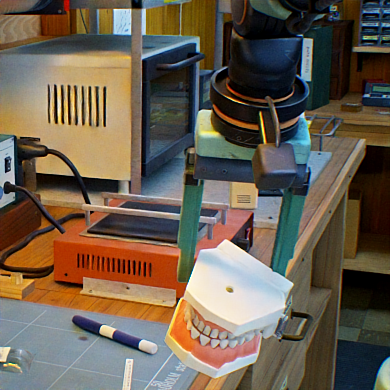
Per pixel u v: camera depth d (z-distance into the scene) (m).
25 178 1.834
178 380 1.039
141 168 1.725
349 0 3.652
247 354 0.731
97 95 1.743
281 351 1.463
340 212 2.357
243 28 0.609
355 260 3.501
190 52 1.906
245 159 0.665
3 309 1.261
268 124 0.616
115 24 2.608
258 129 0.636
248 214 1.440
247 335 0.720
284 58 0.620
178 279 0.749
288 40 0.619
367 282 3.854
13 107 1.809
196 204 0.705
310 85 3.294
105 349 1.126
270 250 1.485
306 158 0.656
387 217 3.797
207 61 3.570
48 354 1.116
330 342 2.454
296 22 0.556
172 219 1.396
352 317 3.495
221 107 0.641
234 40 0.626
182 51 1.868
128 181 1.903
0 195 1.469
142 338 1.155
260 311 0.697
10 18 2.200
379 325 3.412
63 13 1.650
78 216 1.692
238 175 0.673
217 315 0.690
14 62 1.784
